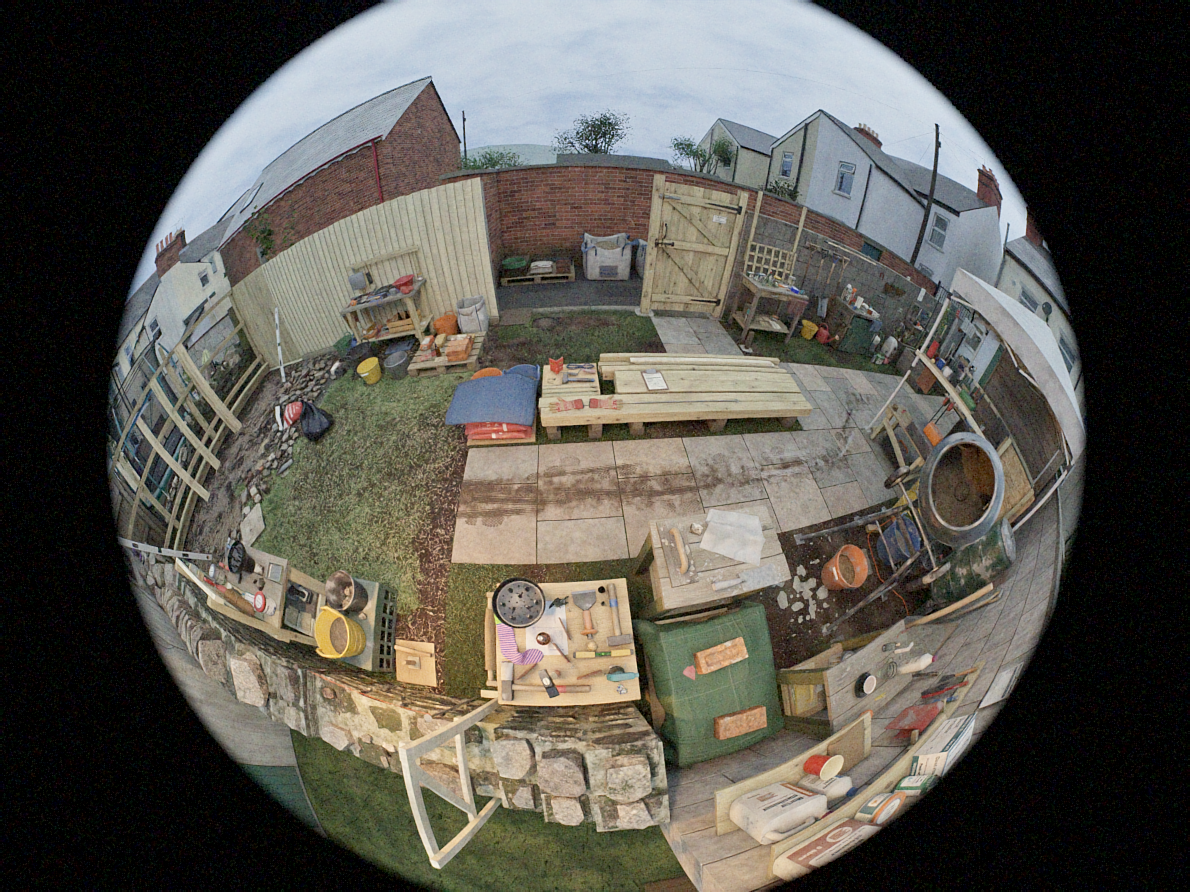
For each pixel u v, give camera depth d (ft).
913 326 11.016
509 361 9.984
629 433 7.891
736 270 10.698
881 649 2.230
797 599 5.033
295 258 6.922
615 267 14.287
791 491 6.858
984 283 2.278
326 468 6.794
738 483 7.034
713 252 10.228
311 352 10.767
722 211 8.870
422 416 8.190
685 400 7.578
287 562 2.994
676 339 11.184
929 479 2.543
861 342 11.476
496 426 7.271
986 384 5.027
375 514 6.069
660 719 3.395
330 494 6.270
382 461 7.107
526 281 14.720
